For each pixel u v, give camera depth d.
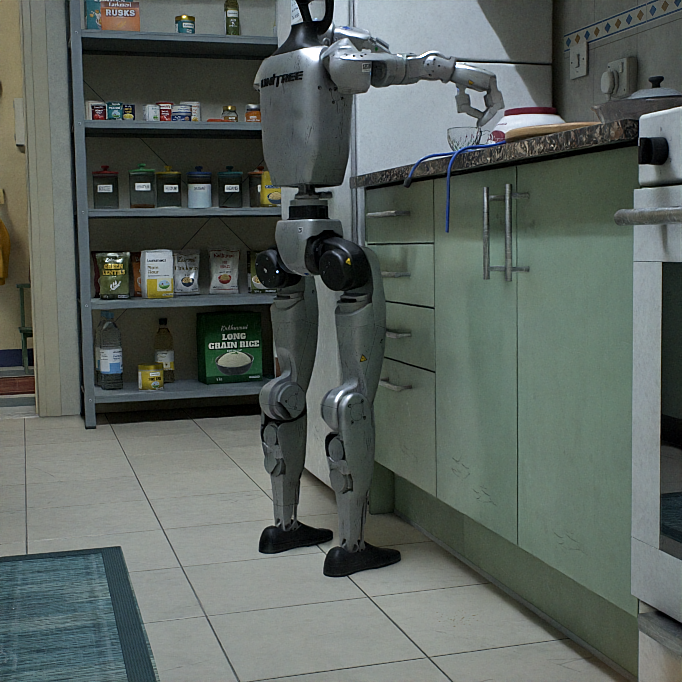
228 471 3.350
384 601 2.116
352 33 2.435
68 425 4.264
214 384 4.447
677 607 1.420
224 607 2.097
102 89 4.466
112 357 4.299
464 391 2.158
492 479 2.045
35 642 1.921
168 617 2.046
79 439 3.951
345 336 2.275
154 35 4.123
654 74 2.479
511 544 2.126
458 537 2.390
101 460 3.556
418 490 2.625
